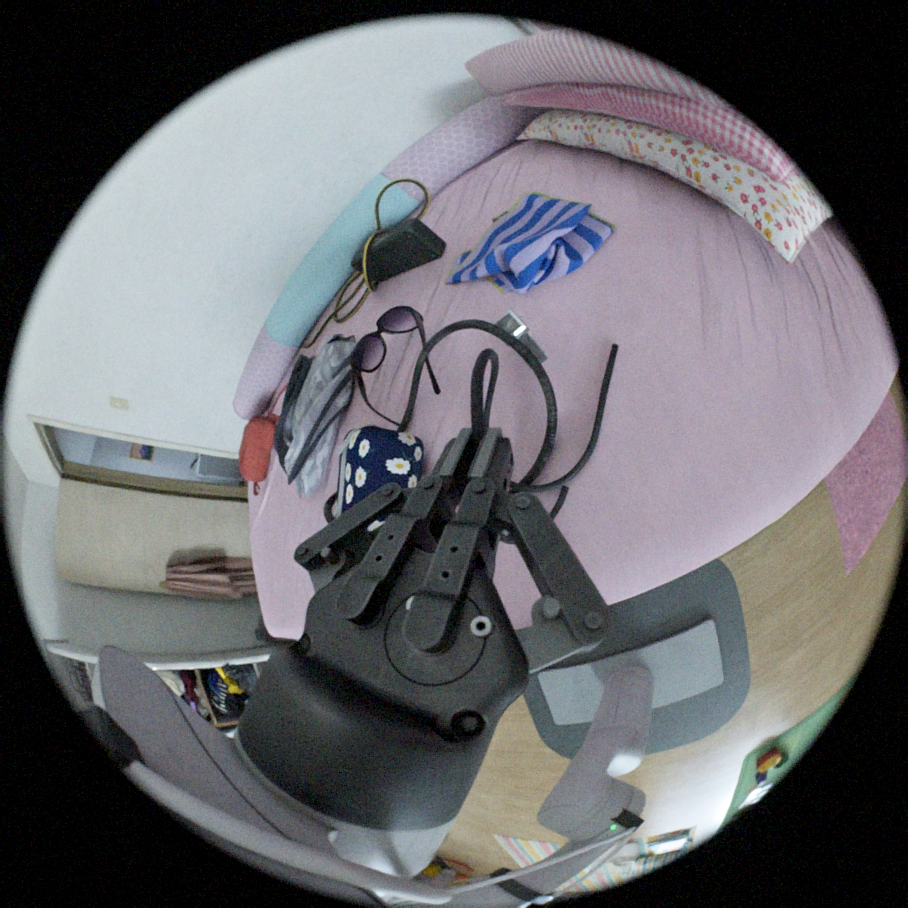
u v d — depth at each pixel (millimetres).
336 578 96
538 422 257
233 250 455
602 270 221
